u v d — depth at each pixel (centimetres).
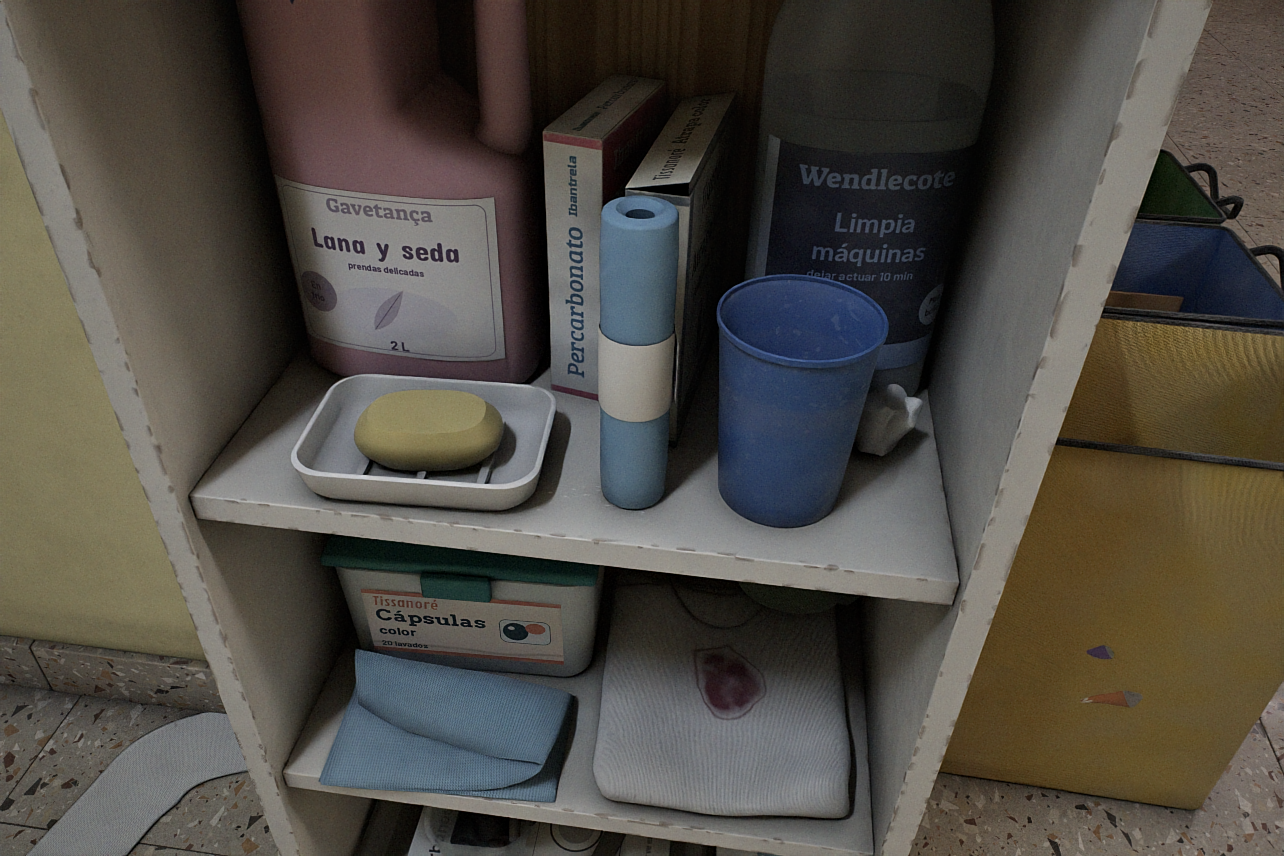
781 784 58.7
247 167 49.9
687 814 59.8
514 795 60.3
